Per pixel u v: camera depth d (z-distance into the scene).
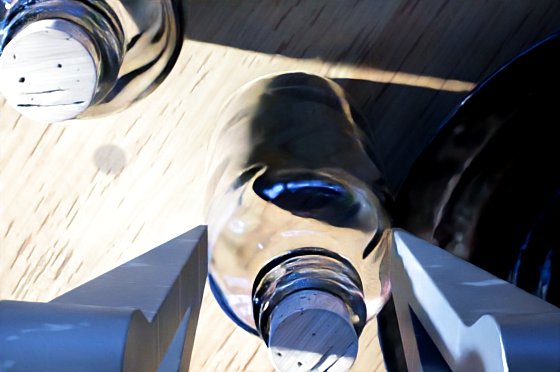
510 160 0.307
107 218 0.313
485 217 0.313
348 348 0.215
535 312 0.194
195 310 0.230
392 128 0.307
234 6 0.294
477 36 0.299
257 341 0.328
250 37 0.297
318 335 0.213
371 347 0.330
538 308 0.196
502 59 0.302
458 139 0.296
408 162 0.311
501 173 0.308
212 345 0.328
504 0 0.296
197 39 0.297
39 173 0.308
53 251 0.316
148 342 0.185
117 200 0.312
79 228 0.314
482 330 0.178
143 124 0.304
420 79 0.303
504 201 0.312
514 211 0.313
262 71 0.300
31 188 0.310
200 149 0.307
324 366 0.216
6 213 0.312
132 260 0.216
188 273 0.219
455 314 0.193
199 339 0.327
